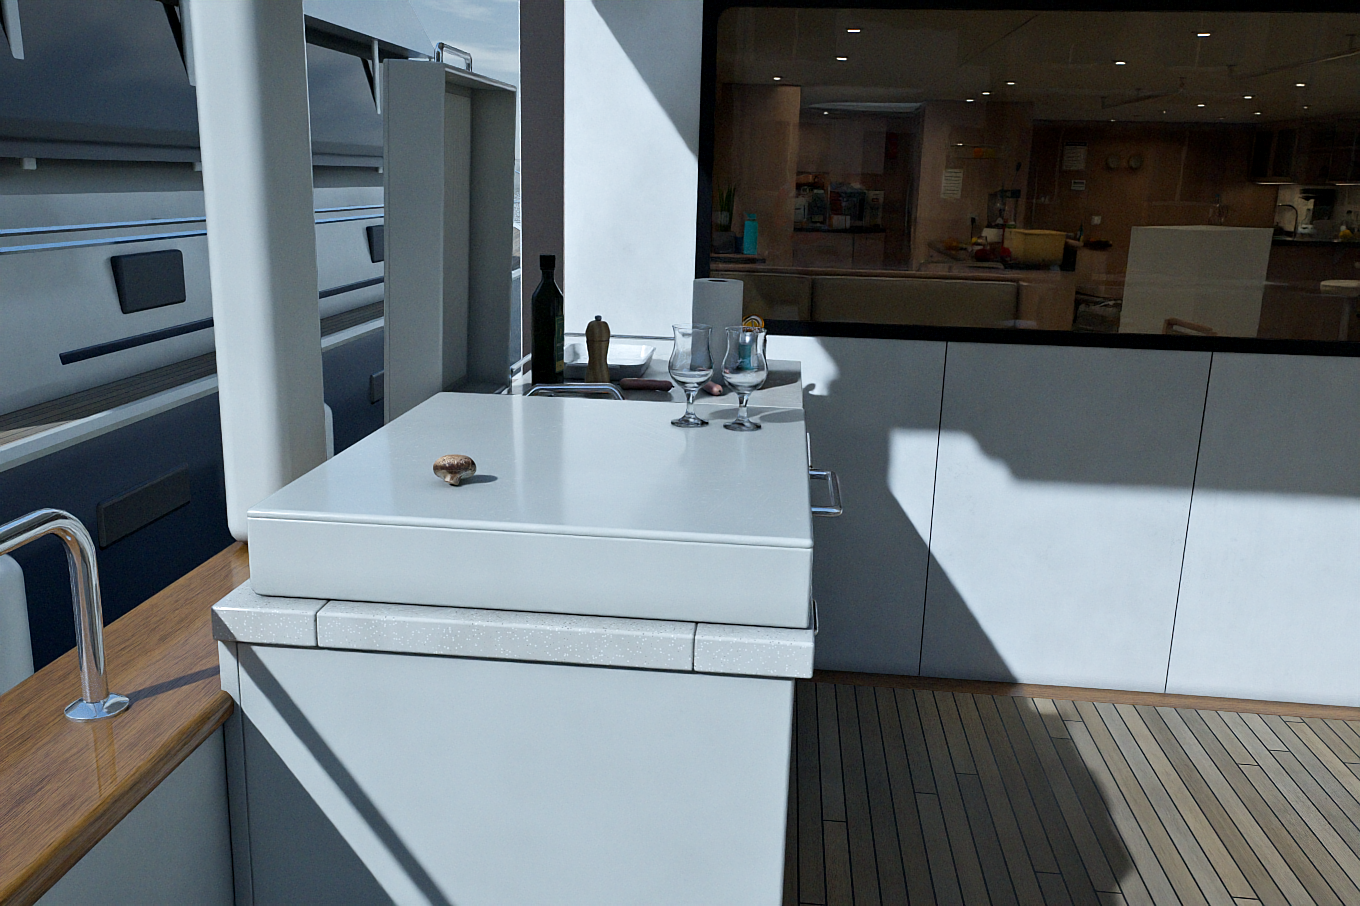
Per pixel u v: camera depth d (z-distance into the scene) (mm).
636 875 1244
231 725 1247
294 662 1222
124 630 1384
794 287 5676
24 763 1080
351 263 7165
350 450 1463
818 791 2586
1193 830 2484
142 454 4131
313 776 1252
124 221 4645
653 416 1720
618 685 1193
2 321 4033
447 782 1239
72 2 4438
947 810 2526
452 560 1199
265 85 1539
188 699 1213
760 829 1217
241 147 1539
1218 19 3990
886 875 2286
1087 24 4179
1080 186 10672
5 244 4080
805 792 2580
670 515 1227
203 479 4580
